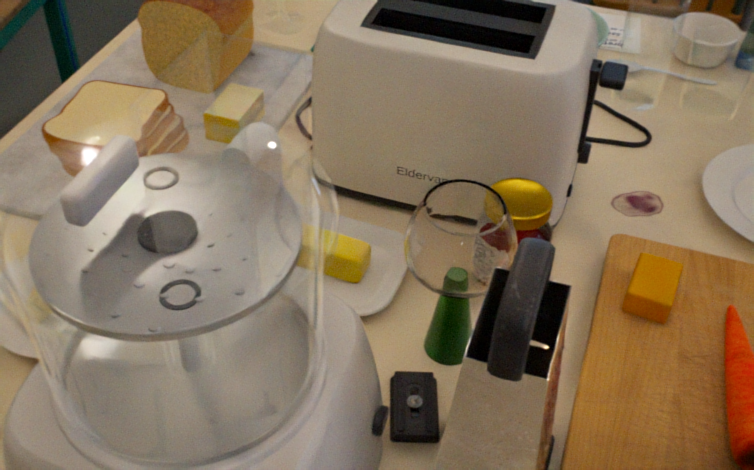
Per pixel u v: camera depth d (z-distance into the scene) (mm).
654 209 933
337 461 564
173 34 1019
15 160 958
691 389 730
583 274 859
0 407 730
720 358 755
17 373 757
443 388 753
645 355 756
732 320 767
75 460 523
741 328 757
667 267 801
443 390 752
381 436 658
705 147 1017
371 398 614
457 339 755
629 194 951
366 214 919
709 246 892
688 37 1180
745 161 972
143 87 975
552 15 853
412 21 856
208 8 990
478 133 824
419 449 708
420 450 707
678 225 915
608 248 857
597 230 907
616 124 1048
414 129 846
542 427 566
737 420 677
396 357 778
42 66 2811
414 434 703
